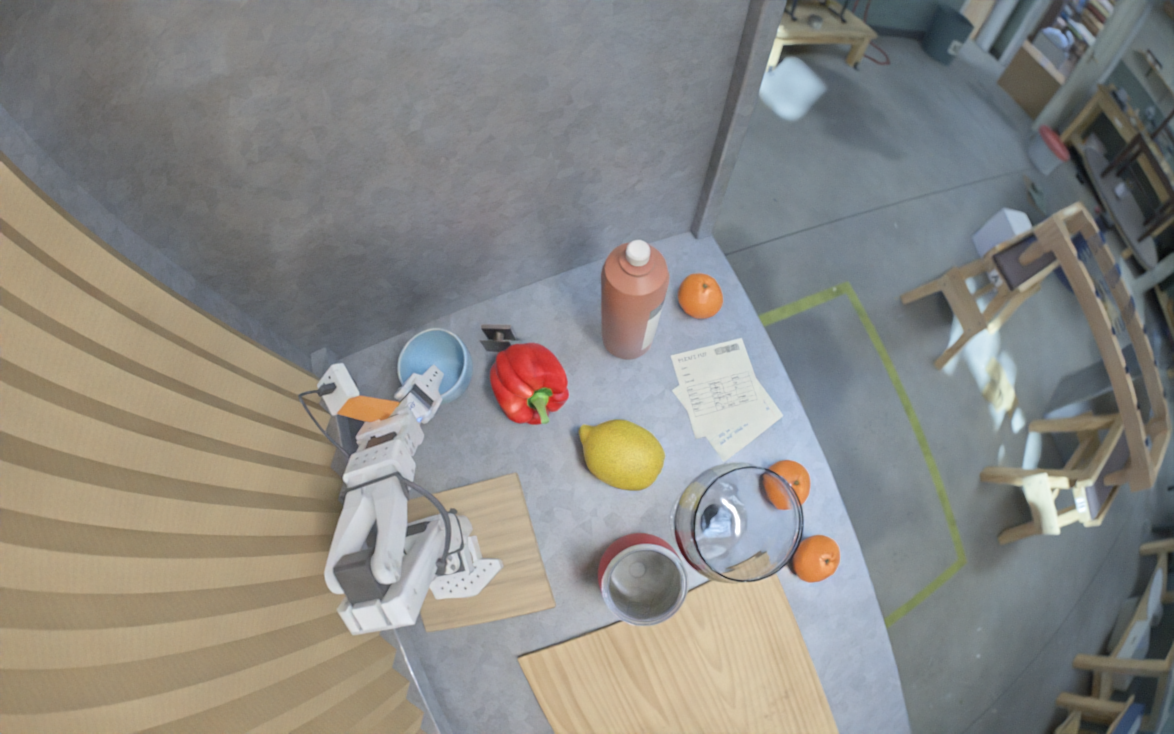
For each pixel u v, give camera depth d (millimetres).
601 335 567
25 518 73
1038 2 1481
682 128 409
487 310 583
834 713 394
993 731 873
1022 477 1048
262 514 299
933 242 1629
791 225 1649
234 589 234
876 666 411
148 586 152
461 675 434
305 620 301
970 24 1825
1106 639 854
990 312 1085
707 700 407
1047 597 1059
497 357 499
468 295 558
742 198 1693
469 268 505
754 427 523
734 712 399
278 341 445
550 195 441
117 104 131
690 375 546
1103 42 894
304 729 215
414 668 401
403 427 376
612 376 550
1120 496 1134
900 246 1619
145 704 95
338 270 407
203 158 216
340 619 346
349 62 221
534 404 488
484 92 294
